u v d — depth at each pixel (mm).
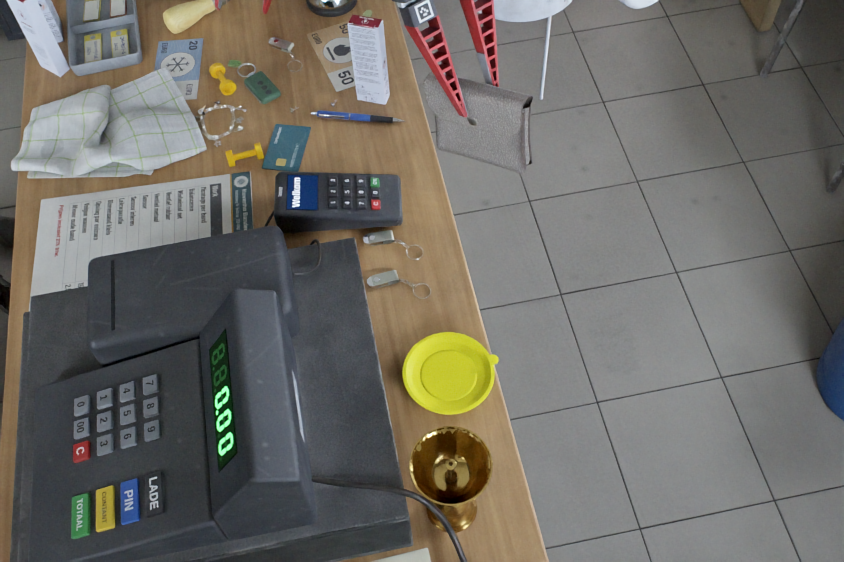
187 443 889
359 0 1480
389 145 1304
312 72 1393
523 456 2037
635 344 2181
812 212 2372
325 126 1330
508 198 2442
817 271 2272
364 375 984
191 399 914
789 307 2218
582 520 1951
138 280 981
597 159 2503
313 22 1456
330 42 1427
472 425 1059
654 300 2246
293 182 1214
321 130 1326
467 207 2432
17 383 1117
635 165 2486
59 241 1232
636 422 2070
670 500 1966
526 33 2793
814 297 2233
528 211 2415
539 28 2803
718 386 2111
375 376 983
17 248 1231
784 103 2588
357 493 911
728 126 2549
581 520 1951
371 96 1343
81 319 1040
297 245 1214
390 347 1122
